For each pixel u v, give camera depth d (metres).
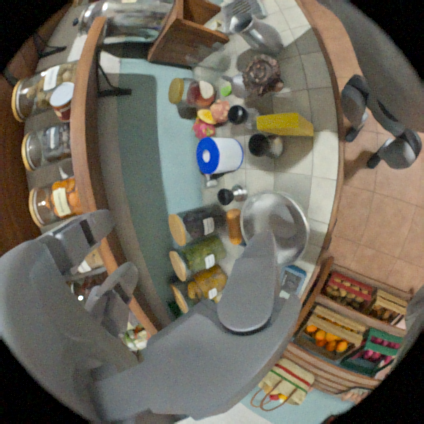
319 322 0.501
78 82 0.119
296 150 0.286
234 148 0.396
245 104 0.355
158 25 0.190
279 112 0.287
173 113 0.496
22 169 0.186
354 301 0.606
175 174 0.570
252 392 0.354
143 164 0.484
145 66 0.363
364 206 0.649
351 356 0.237
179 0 0.121
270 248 0.051
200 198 0.671
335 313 0.504
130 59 0.317
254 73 0.222
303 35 0.133
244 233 0.398
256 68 0.217
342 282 0.718
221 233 0.614
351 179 0.703
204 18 0.270
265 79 0.213
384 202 0.506
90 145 0.212
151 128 0.465
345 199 0.771
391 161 0.206
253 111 0.324
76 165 0.167
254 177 0.409
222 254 0.602
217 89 0.407
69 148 0.218
